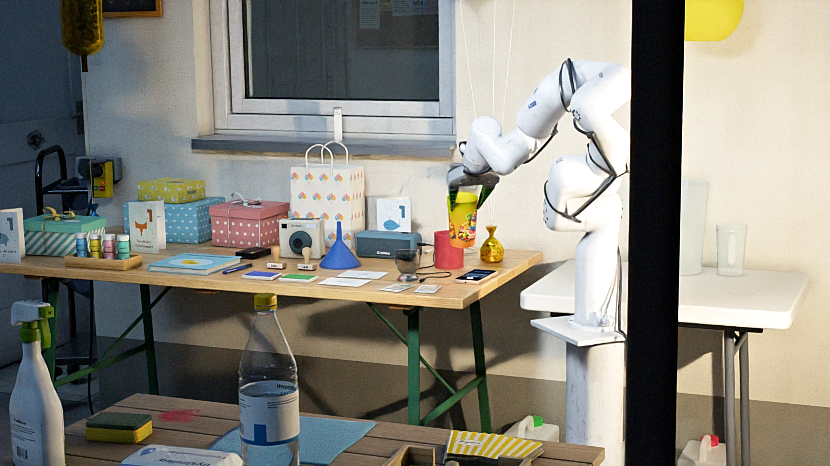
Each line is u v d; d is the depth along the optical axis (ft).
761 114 11.652
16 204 18.073
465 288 10.899
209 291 11.495
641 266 3.953
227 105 14.119
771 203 11.747
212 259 12.010
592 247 9.519
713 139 11.849
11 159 17.864
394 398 13.534
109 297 14.700
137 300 14.561
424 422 11.301
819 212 11.601
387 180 13.153
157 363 14.600
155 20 13.874
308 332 13.794
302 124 13.781
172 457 6.345
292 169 12.874
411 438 7.112
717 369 12.187
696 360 12.249
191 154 13.979
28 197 18.288
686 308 10.462
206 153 13.906
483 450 6.690
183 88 13.881
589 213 9.457
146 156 14.201
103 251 12.814
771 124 11.633
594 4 12.059
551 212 9.433
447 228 12.418
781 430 12.053
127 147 14.275
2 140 17.682
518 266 11.850
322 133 13.710
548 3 12.222
